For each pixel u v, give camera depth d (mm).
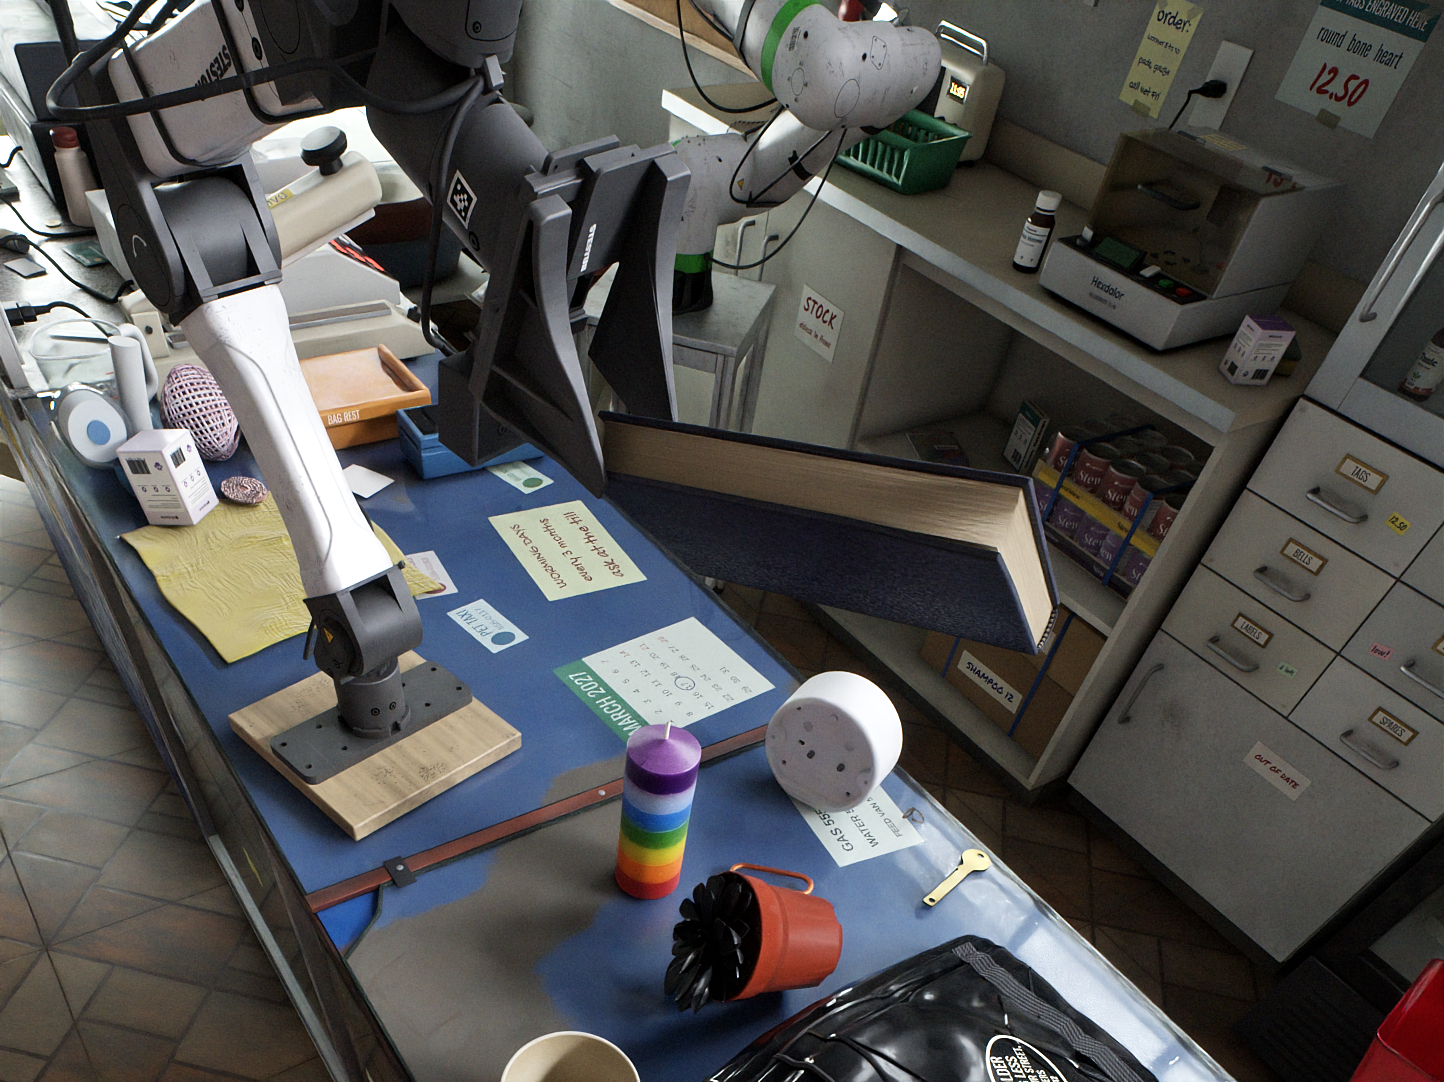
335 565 753
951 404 2310
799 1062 646
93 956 1881
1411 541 1511
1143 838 2142
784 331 2258
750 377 2248
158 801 2118
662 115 2901
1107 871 2223
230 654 981
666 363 510
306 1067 1782
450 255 3269
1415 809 1662
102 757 2179
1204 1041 1974
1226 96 1740
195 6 509
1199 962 2091
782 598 2723
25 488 2737
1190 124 1804
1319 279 1721
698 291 1983
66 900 1951
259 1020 1830
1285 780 1827
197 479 1073
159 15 543
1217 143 1604
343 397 1215
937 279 1899
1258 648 1770
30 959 1866
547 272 435
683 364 1978
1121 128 1907
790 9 1515
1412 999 1442
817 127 1578
